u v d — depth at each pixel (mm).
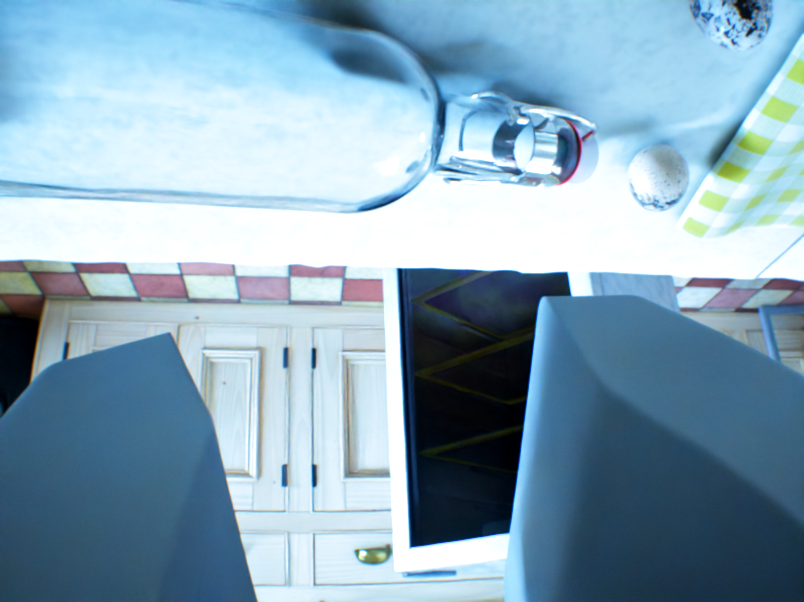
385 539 1930
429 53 239
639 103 267
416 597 1870
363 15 222
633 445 59
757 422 54
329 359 2143
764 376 62
